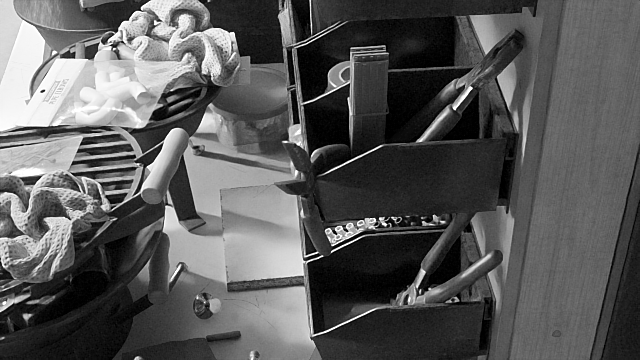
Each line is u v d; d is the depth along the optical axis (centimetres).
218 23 159.6
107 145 111.2
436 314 85.7
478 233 91.3
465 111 84.5
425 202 77.9
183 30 125.0
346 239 93.6
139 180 103.4
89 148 111.8
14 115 152.7
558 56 68.9
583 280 82.5
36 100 118.8
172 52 123.6
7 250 91.7
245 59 131.2
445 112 74.1
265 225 128.6
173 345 110.6
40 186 99.5
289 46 126.8
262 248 124.9
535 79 69.8
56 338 103.2
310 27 101.0
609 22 67.5
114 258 114.8
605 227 79.1
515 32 71.2
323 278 95.3
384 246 93.4
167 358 108.7
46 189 97.0
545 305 84.0
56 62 123.5
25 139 121.2
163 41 127.3
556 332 86.2
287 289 121.1
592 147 74.0
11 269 91.7
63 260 91.8
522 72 72.9
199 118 128.4
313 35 92.9
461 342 88.2
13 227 98.9
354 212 78.0
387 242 93.1
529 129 72.4
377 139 82.1
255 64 164.4
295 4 100.1
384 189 76.7
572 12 66.8
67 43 143.8
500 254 79.4
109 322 111.9
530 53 70.5
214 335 113.9
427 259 88.6
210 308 114.7
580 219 78.3
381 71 77.8
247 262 122.8
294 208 131.3
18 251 93.0
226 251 124.5
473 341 88.2
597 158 74.7
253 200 132.8
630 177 76.1
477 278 81.4
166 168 97.6
